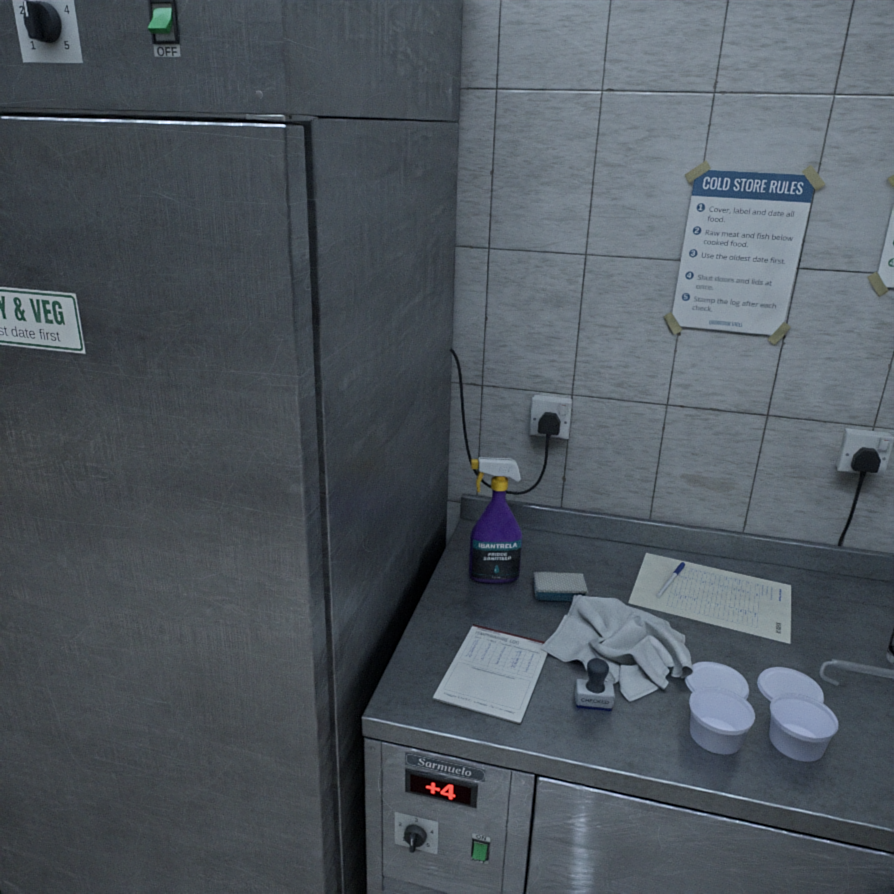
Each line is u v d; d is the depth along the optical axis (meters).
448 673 1.282
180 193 0.827
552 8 1.373
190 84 0.779
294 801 1.156
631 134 1.418
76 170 0.848
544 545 1.692
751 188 1.395
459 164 1.517
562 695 1.248
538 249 1.541
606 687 1.219
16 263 0.915
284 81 0.754
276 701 1.085
